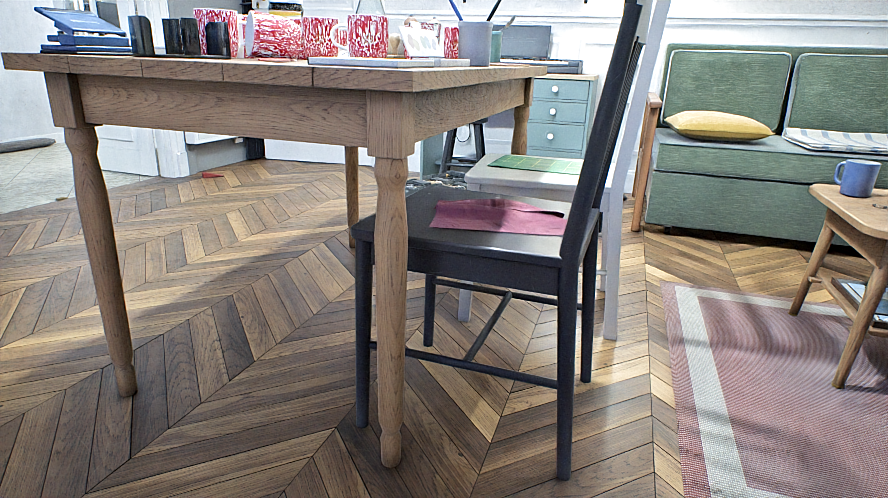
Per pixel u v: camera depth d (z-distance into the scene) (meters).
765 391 1.384
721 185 2.462
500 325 1.688
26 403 1.245
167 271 2.004
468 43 1.236
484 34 1.231
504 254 0.965
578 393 1.358
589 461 1.127
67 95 1.035
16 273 1.939
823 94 2.708
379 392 1.036
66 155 4.002
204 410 1.243
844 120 2.700
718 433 1.219
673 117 2.676
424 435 1.187
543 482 1.068
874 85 2.638
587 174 0.878
